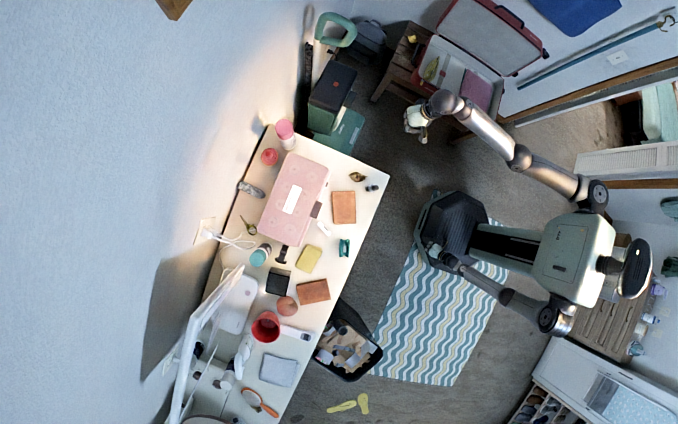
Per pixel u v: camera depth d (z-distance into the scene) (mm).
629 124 1941
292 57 824
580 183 668
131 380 443
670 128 1590
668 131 1576
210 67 390
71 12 98
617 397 994
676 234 1172
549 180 717
